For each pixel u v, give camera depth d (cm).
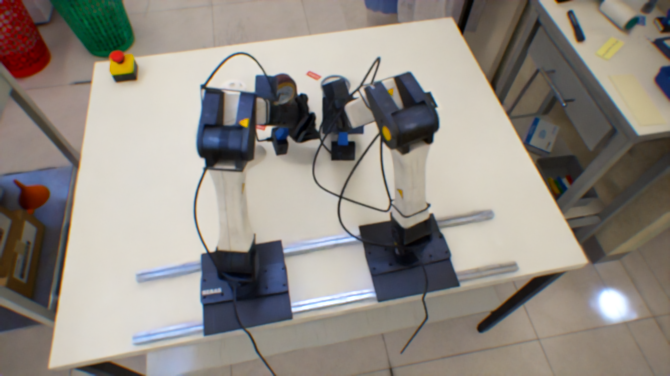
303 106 106.2
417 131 72.2
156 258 102.9
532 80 186.3
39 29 266.5
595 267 180.6
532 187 113.6
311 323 146.0
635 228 155.9
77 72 245.6
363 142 122.0
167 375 137.2
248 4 280.1
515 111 222.1
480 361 160.5
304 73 137.4
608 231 169.5
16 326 146.5
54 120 225.9
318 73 137.4
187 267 99.8
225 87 130.8
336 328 145.0
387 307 148.9
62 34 263.9
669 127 105.7
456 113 127.9
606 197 167.7
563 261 102.2
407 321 146.2
